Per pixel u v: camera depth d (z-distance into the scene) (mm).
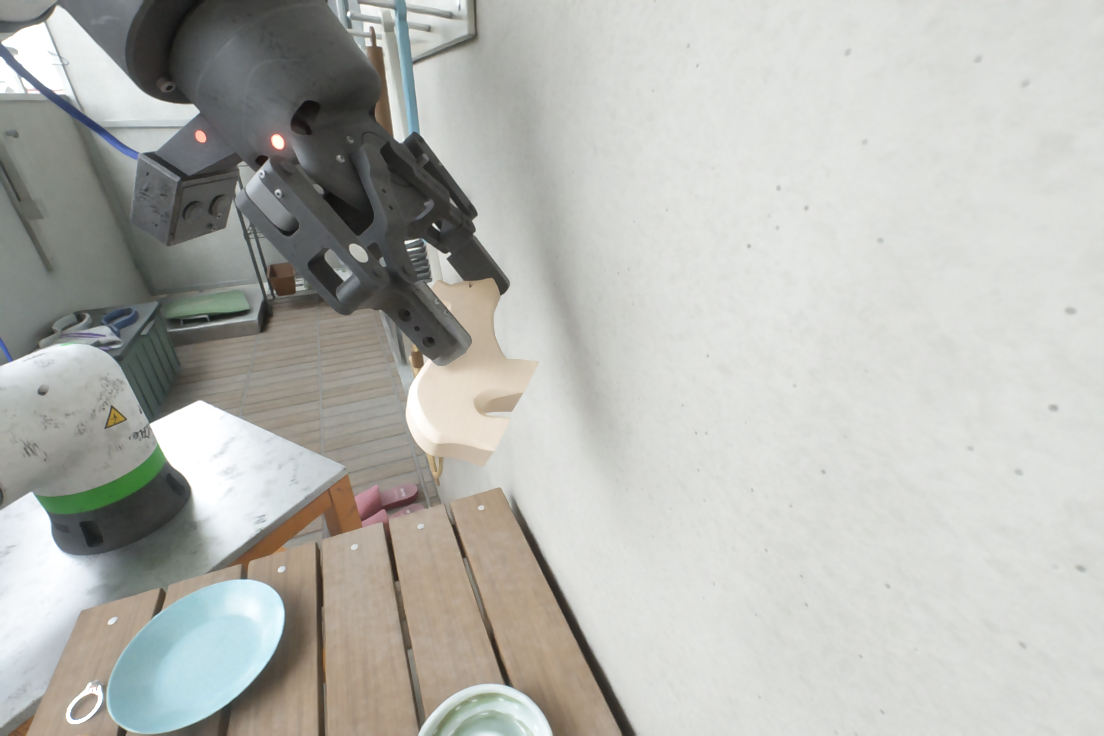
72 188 2150
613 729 335
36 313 1731
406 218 227
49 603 544
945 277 109
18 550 608
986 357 105
